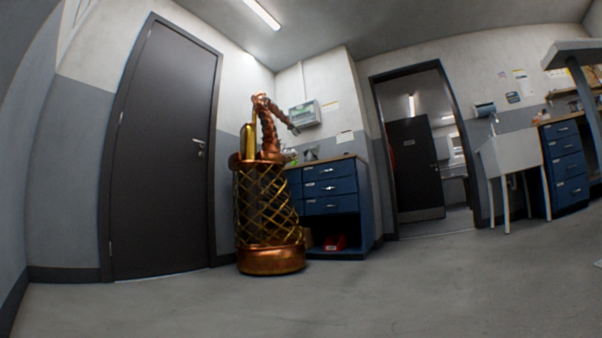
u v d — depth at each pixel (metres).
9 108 0.234
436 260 1.116
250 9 1.817
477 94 1.799
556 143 0.840
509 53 1.517
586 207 0.540
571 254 0.306
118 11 1.026
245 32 2.139
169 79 1.486
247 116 2.298
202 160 1.687
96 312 0.466
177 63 1.564
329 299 0.870
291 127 2.144
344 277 1.180
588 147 0.743
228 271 1.442
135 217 1.103
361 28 2.130
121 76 1.111
